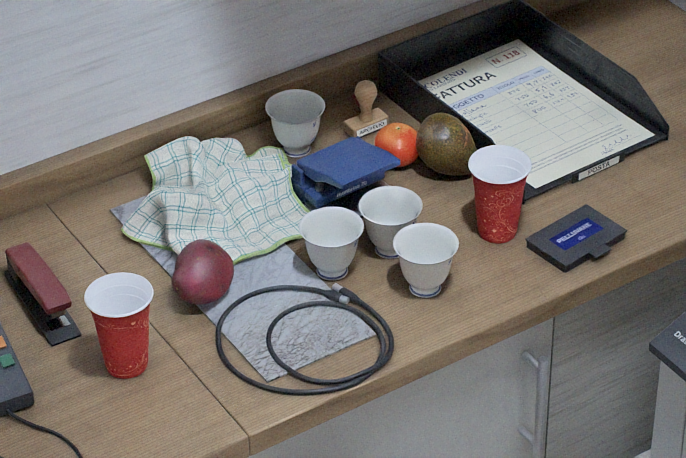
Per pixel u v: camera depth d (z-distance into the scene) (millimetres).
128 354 2285
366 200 2475
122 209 2570
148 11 2553
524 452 2593
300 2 2691
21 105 2518
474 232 2526
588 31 2901
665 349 2363
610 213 2553
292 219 2545
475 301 2417
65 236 2531
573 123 2702
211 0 2602
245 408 2271
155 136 2630
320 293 2421
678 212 2553
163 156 2589
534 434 2519
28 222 2556
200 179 2544
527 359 2469
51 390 2301
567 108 2731
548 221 2542
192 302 2385
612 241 2493
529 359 2467
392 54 2767
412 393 2395
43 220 2559
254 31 2672
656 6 2953
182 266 2379
